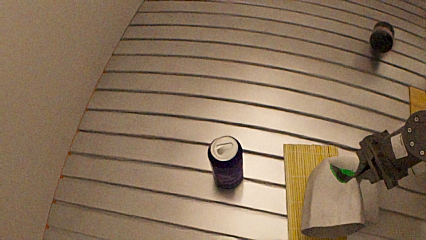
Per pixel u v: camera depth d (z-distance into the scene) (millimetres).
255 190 601
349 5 718
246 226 588
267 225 590
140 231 578
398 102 658
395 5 735
